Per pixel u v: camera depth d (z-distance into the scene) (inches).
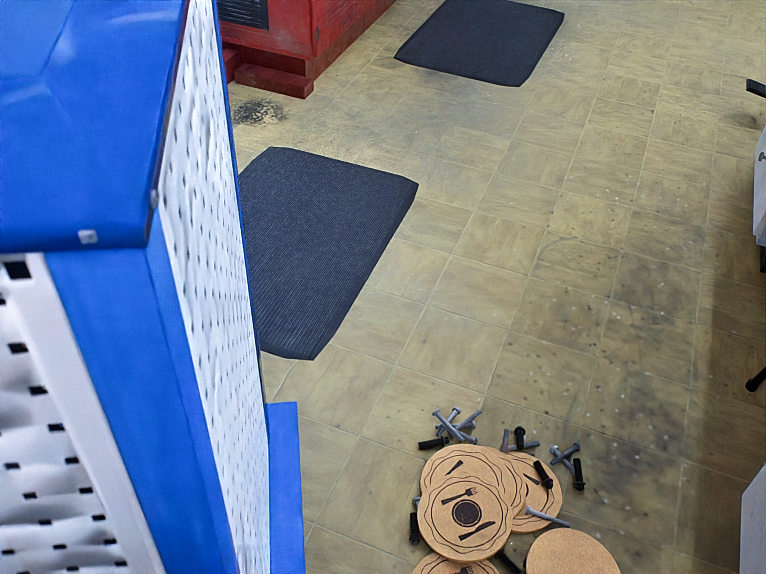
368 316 76.87
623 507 61.33
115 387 16.64
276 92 111.50
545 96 114.27
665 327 77.38
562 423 67.54
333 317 76.22
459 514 58.81
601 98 114.52
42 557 21.79
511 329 76.28
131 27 16.85
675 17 139.70
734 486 63.27
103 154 13.21
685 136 106.87
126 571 23.09
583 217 91.24
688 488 62.94
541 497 61.29
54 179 12.98
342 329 75.33
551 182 96.69
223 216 30.89
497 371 71.92
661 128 108.31
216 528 21.89
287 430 56.38
